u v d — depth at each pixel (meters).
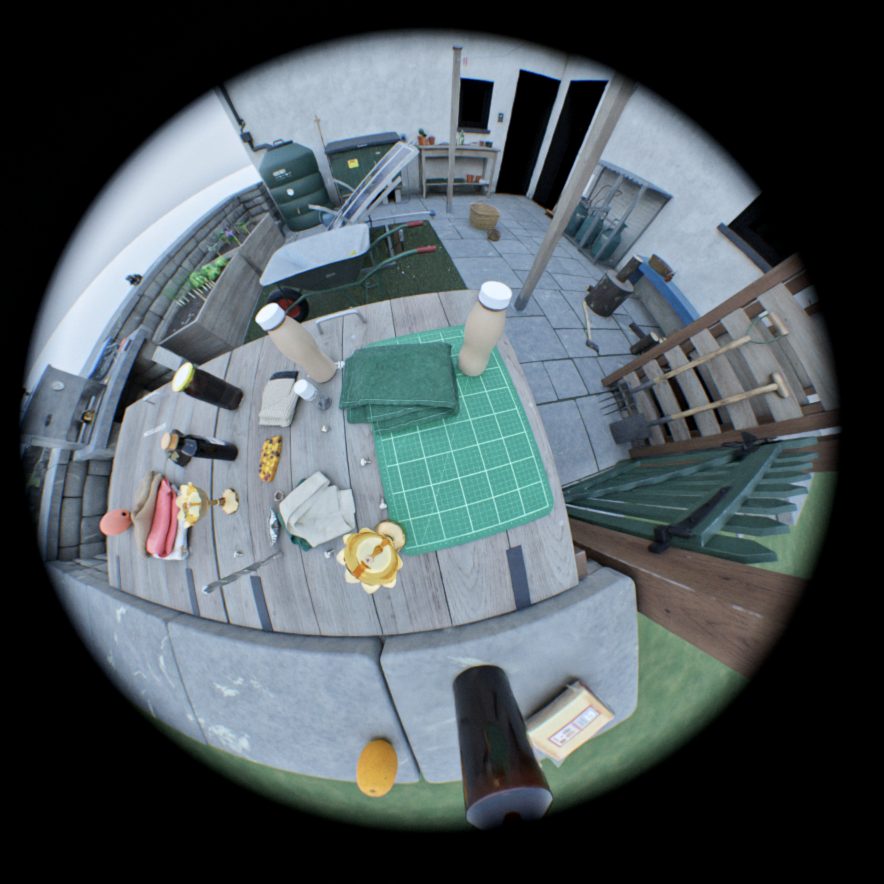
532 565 0.266
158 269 0.819
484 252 1.741
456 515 0.290
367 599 0.254
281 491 0.300
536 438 0.325
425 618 0.245
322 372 0.328
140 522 0.209
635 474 0.730
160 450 0.322
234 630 0.216
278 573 0.260
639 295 1.624
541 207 2.393
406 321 0.398
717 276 0.751
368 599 0.254
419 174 2.107
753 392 0.336
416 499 0.298
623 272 1.103
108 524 0.193
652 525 0.314
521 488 0.299
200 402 0.358
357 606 0.250
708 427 0.566
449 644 0.213
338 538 0.282
